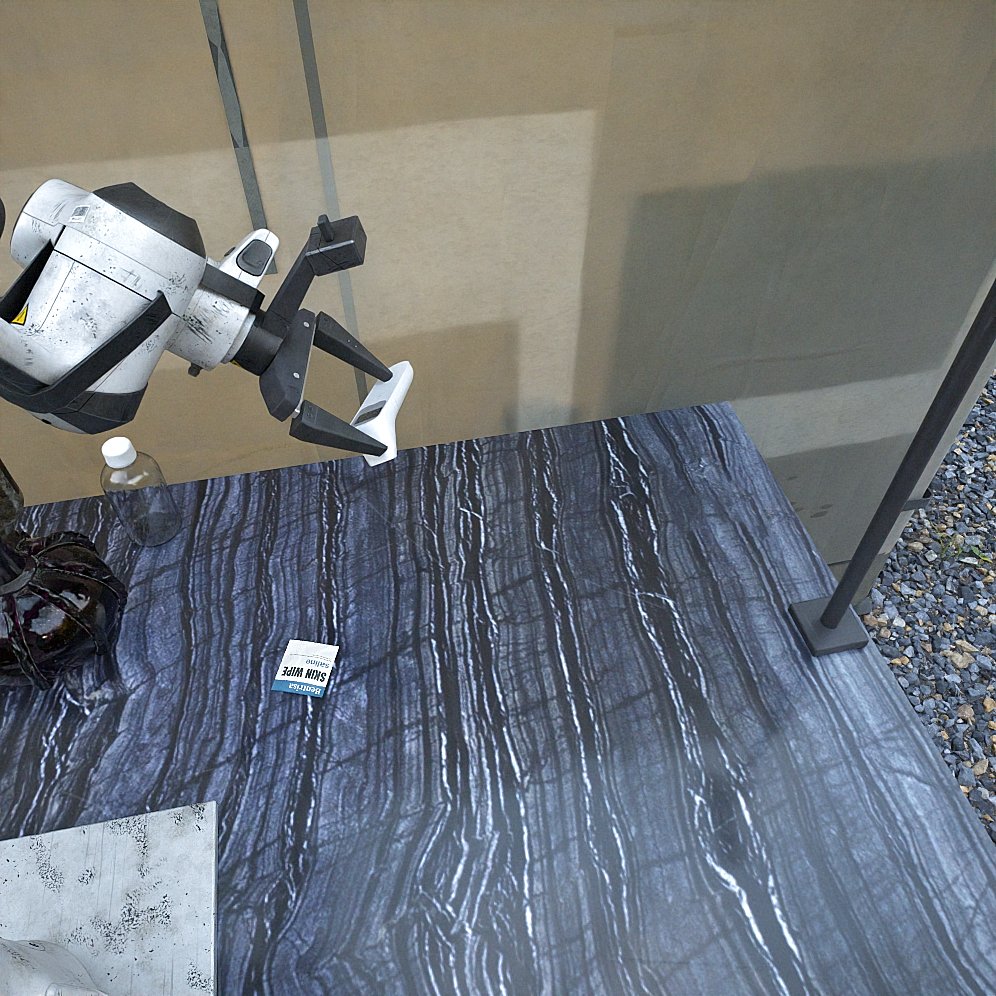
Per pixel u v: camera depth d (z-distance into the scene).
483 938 0.645
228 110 0.749
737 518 0.939
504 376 1.068
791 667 0.808
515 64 0.782
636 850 0.690
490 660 0.816
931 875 0.673
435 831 0.702
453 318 0.985
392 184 0.841
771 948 0.638
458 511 0.949
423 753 0.750
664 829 0.702
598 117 0.835
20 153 0.743
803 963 0.630
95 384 0.562
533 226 0.912
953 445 2.130
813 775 0.733
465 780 0.733
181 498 0.966
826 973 0.625
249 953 0.638
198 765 0.743
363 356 0.814
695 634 0.834
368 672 0.807
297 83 0.747
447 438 1.130
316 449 1.085
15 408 0.933
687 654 0.819
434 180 0.852
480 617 0.850
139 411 0.982
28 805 0.718
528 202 0.890
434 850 0.691
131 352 0.572
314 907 0.661
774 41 0.820
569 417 1.147
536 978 0.626
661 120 0.853
